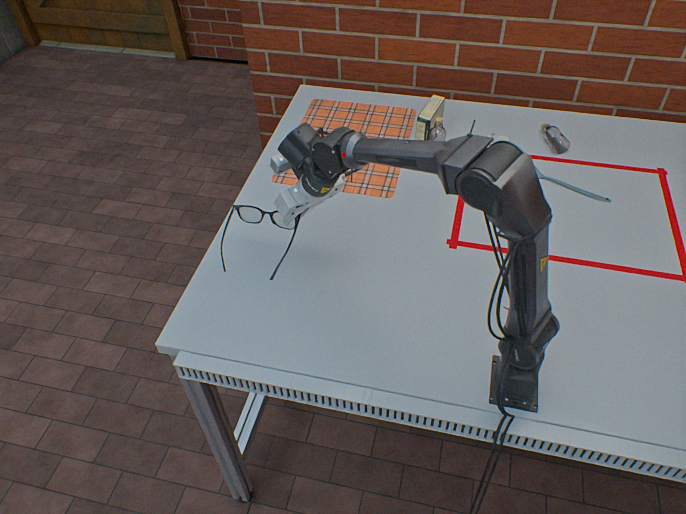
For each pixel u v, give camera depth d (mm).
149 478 1664
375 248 1193
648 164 1356
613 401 936
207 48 3374
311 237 1221
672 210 1244
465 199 740
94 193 2567
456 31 1537
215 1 3150
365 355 1012
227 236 1231
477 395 951
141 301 2125
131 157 2745
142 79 3255
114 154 2766
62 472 1684
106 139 2855
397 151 802
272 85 1795
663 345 1007
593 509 1567
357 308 1085
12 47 3485
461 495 1603
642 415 918
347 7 1560
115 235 2374
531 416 922
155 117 2980
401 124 1498
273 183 1350
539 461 1663
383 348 1021
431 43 1577
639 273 1123
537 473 1639
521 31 1497
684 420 910
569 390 952
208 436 1320
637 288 1098
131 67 3355
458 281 1124
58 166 2713
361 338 1037
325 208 1283
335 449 1707
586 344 1014
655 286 1100
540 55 1530
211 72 3286
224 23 3232
